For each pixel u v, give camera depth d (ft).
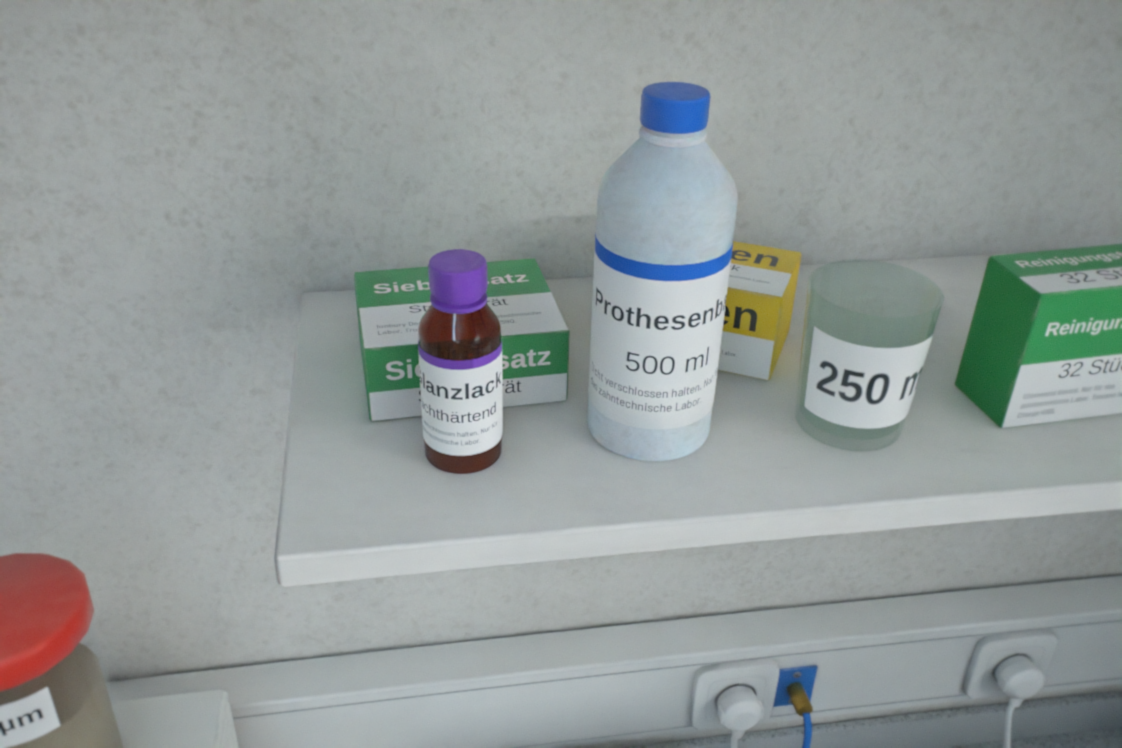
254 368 2.563
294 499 1.795
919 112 2.491
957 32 2.402
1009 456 1.947
